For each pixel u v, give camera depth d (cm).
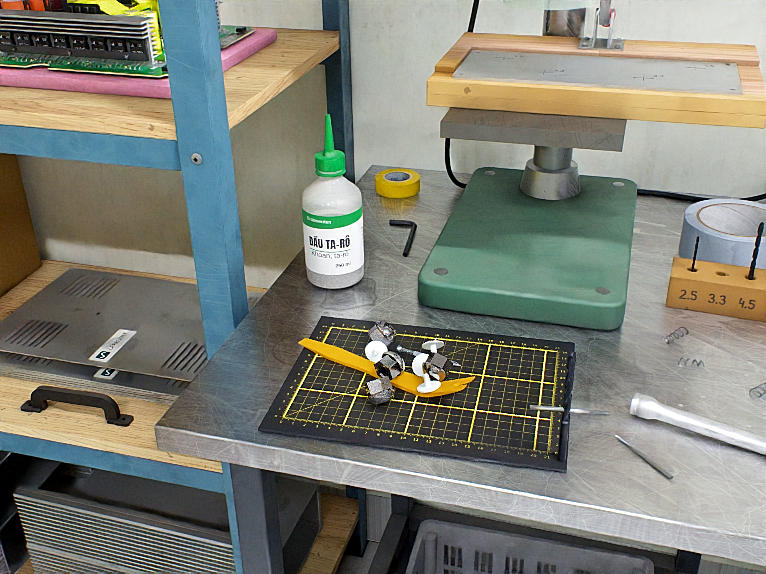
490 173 108.1
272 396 73.0
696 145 107.2
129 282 128.4
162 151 81.5
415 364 74.8
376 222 103.3
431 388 71.3
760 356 77.1
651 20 102.0
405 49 111.9
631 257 94.2
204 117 78.3
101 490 138.8
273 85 91.7
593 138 74.8
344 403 71.4
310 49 104.0
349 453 66.4
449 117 79.0
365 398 71.9
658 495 61.9
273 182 126.7
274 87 92.0
